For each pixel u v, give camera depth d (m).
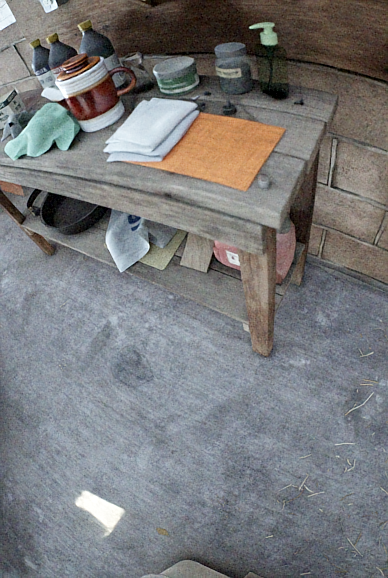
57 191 0.715
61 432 1.194
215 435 1.082
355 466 0.912
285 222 0.792
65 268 1.577
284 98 0.548
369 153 0.695
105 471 1.089
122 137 0.551
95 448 1.139
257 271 0.627
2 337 1.481
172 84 0.592
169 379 1.212
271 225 0.449
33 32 0.684
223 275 1.017
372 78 0.499
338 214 0.972
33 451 1.174
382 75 0.441
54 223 1.304
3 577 0.865
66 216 1.308
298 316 1.213
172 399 1.174
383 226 0.880
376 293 1.175
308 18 0.413
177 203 0.514
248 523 0.906
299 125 0.499
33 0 0.543
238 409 1.108
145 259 1.106
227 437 1.070
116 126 0.614
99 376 1.275
